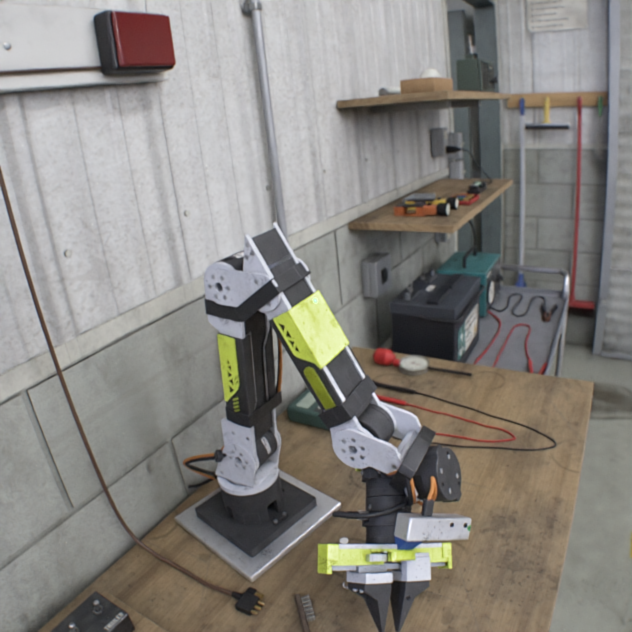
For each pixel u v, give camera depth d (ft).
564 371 9.186
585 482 6.424
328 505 2.594
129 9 2.151
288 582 2.195
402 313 4.280
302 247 3.651
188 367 2.787
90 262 2.196
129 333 2.405
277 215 3.289
